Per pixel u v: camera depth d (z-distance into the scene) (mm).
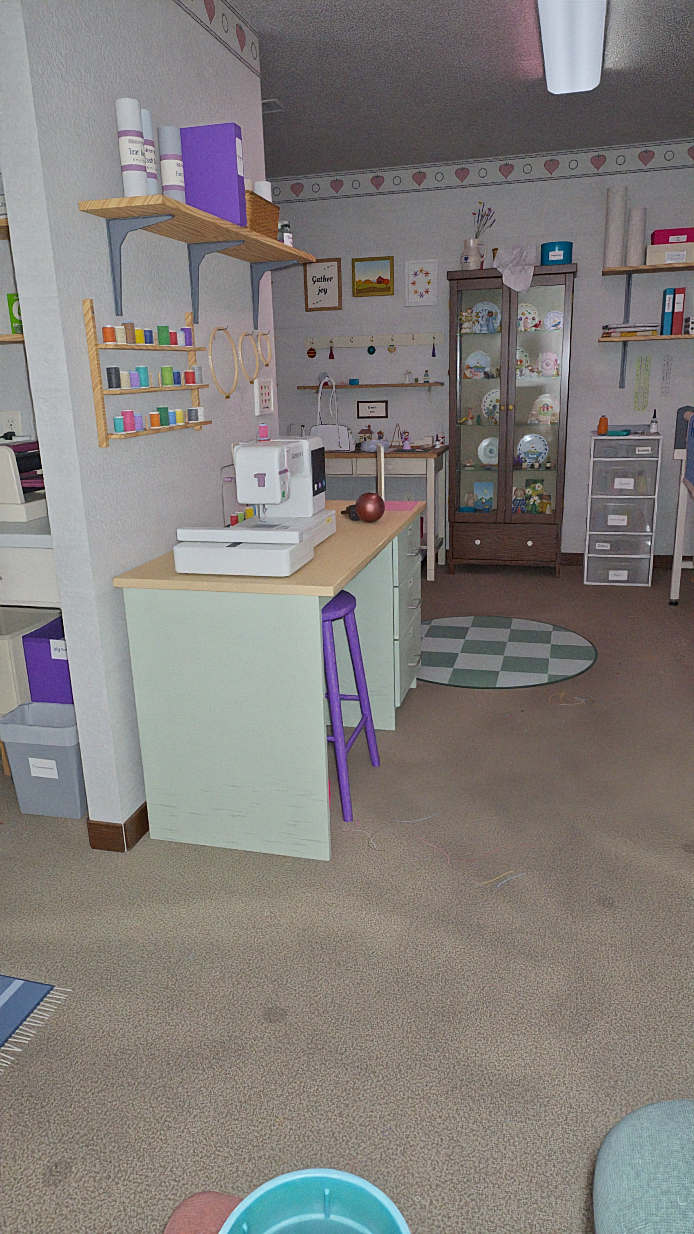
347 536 2502
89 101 1920
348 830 2306
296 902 2001
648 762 2644
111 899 2035
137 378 2082
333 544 2394
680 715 2984
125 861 2192
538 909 1949
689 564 4241
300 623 1989
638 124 4135
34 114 1735
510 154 4640
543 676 3382
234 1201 875
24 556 2137
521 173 4675
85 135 1910
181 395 2430
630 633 3896
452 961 1788
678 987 1696
